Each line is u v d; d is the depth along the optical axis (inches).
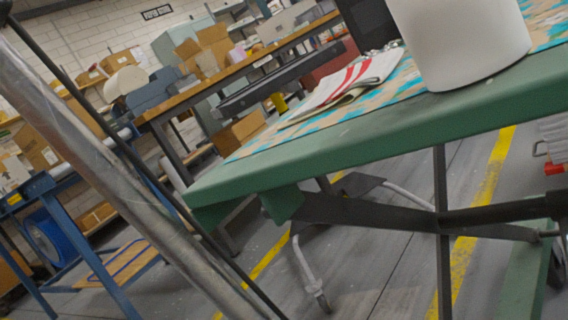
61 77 10.44
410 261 56.56
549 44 9.27
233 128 109.46
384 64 16.08
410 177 80.37
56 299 135.11
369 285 56.49
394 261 58.48
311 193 16.62
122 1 236.75
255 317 13.99
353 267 62.51
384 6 23.63
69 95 199.63
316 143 12.38
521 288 32.20
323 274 65.11
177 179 93.41
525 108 8.17
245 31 301.68
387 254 60.94
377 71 15.42
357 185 77.46
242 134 111.53
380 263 59.81
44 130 10.96
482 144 76.97
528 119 8.26
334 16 134.97
